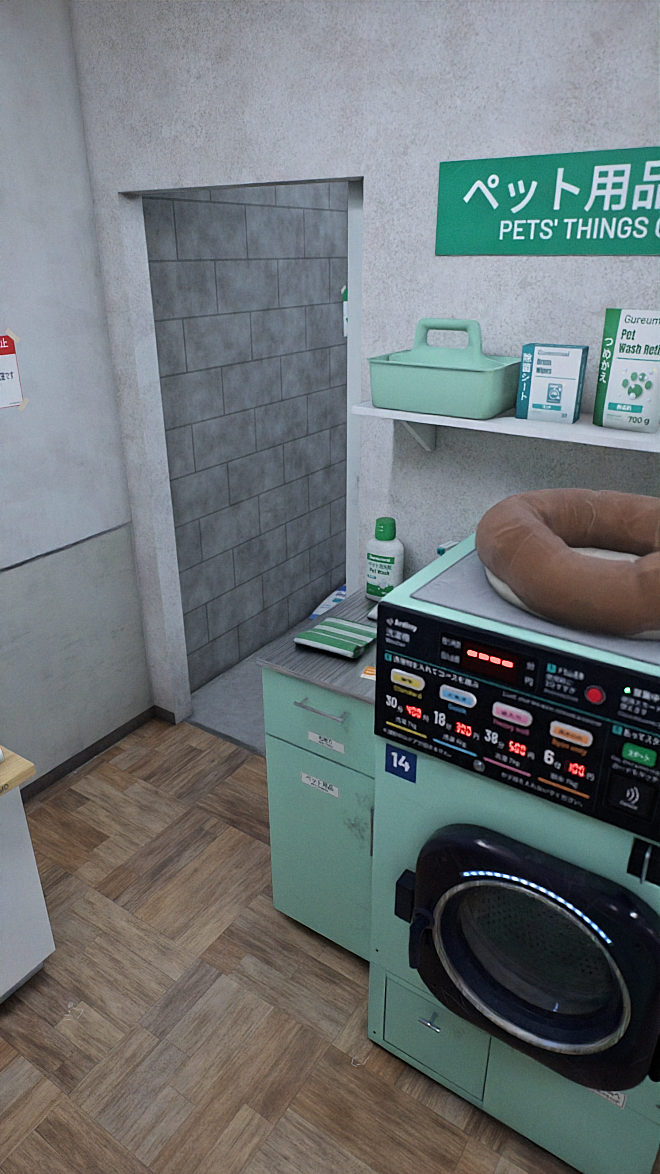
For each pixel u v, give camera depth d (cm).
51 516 251.6
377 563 205.4
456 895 145.5
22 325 226.8
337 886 197.6
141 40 206.2
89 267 241.6
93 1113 172.4
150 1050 186.0
